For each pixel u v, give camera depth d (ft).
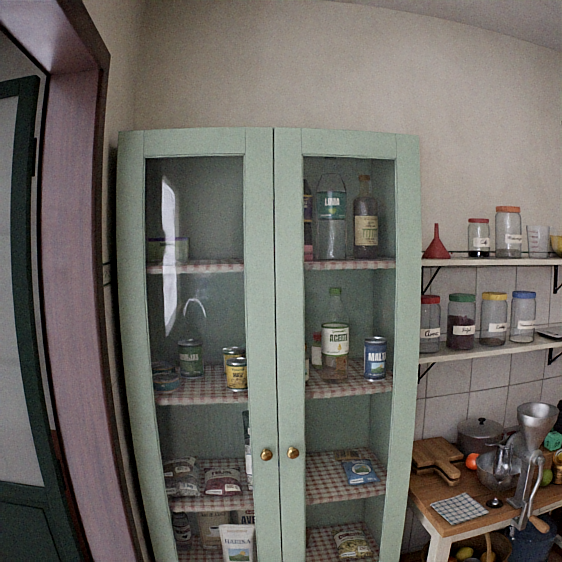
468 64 5.415
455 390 5.799
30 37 2.258
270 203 3.882
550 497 4.083
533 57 5.585
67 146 3.113
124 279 3.734
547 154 5.748
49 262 3.178
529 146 5.682
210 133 3.736
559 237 5.398
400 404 4.272
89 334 3.286
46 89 3.014
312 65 5.083
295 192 3.909
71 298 3.236
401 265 4.133
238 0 4.840
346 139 3.937
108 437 3.381
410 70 5.289
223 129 3.751
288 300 3.989
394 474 4.350
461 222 5.591
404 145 4.031
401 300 4.166
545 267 5.882
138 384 3.836
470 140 5.513
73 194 3.162
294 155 3.875
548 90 5.673
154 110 4.834
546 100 5.678
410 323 4.204
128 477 3.837
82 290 3.246
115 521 3.453
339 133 3.922
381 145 3.996
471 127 5.500
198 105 4.915
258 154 3.823
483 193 5.611
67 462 3.336
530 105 5.634
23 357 3.077
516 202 5.714
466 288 5.677
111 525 3.449
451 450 5.270
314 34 5.044
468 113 5.476
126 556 3.499
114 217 4.028
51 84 3.025
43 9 1.945
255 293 3.935
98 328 3.286
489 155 5.580
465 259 4.901
